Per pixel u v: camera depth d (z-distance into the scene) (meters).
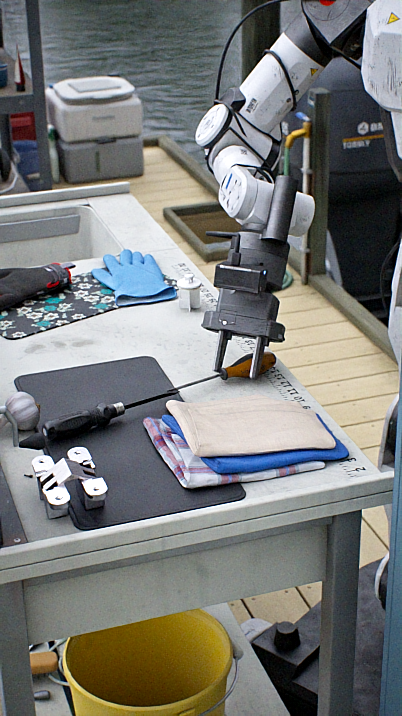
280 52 1.934
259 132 1.985
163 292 2.061
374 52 1.800
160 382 1.759
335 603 1.576
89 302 2.030
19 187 3.930
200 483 1.486
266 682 2.060
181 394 1.728
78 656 1.829
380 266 5.166
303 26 1.914
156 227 2.370
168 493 1.486
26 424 1.617
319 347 3.937
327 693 1.647
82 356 1.848
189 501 1.469
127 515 1.443
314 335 4.022
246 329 1.729
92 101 5.424
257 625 2.348
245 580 1.542
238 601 2.735
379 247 5.107
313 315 4.170
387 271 5.189
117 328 1.939
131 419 1.659
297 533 1.537
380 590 2.312
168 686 1.943
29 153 5.350
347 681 1.643
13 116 5.510
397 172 1.907
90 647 1.860
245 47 6.405
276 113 1.969
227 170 1.891
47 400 1.714
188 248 4.784
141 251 2.252
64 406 1.697
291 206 1.721
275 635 2.267
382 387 3.673
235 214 1.751
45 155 3.466
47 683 2.068
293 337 4.010
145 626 1.902
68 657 1.787
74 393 1.732
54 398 1.719
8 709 1.476
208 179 5.449
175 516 1.404
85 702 1.718
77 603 1.472
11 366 1.821
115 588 1.481
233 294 1.745
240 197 1.737
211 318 1.744
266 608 2.710
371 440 3.383
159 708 1.668
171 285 2.091
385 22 1.778
